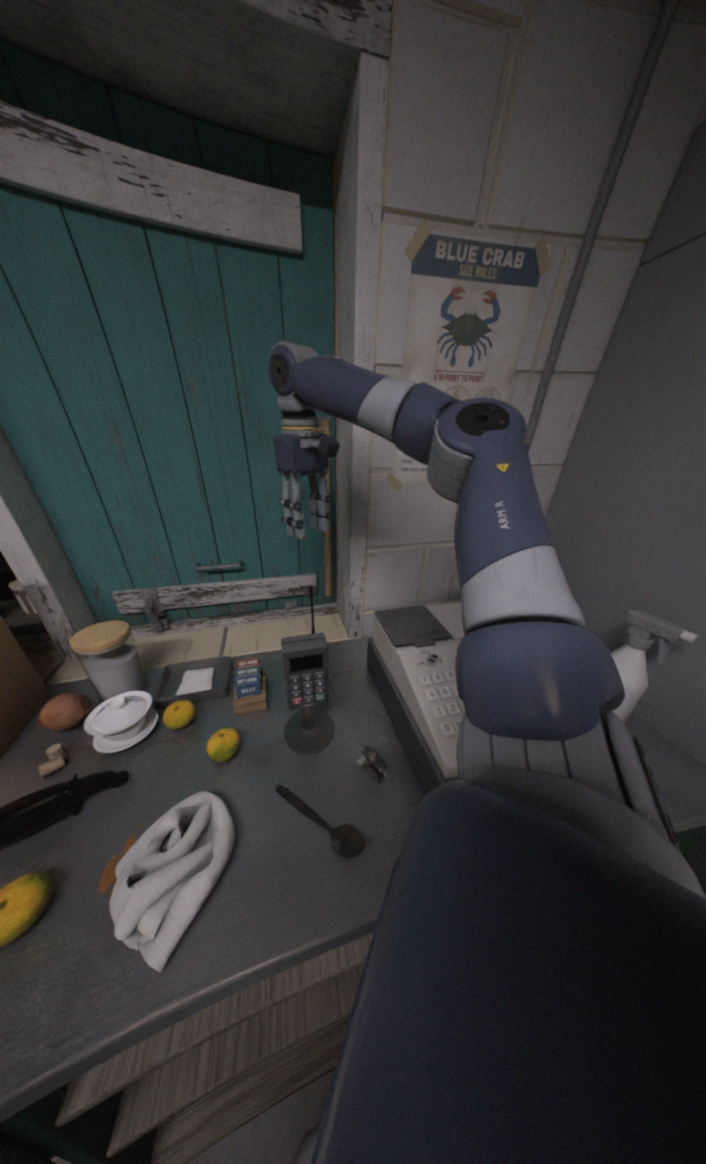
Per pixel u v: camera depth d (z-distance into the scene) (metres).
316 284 0.700
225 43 0.490
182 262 0.640
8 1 0.490
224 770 0.596
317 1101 0.849
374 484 0.761
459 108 0.532
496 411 0.334
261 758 0.616
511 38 0.524
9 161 0.550
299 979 0.570
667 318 0.647
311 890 0.450
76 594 0.853
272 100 0.550
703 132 0.613
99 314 0.646
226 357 0.717
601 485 0.774
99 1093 0.502
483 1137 0.070
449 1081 0.074
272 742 0.647
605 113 0.583
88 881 0.465
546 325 0.701
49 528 0.785
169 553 0.880
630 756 0.177
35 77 0.540
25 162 0.553
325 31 0.475
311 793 0.560
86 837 0.509
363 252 0.570
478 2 0.500
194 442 0.777
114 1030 0.366
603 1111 0.073
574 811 0.150
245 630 0.998
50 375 0.671
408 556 0.881
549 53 0.538
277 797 0.554
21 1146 0.479
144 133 0.575
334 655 0.894
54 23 0.501
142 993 0.384
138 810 0.539
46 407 0.688
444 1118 0.071
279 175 0.625
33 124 0.542
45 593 0.768
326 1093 0.856
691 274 0.618
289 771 0.594
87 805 0.548
